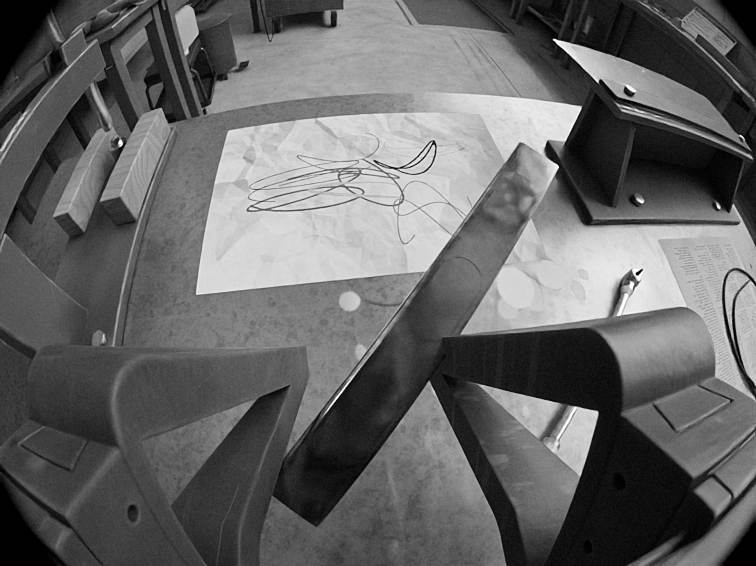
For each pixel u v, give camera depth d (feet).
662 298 0.918
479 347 0.211
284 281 0.874
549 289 0.907
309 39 6.855
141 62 6.855
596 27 6.529
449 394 0.273
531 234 0.991
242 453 0.207
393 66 6.213
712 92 4.116
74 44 0.490
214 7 8.960
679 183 1.180
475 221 0.321
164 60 2.661
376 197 1.019
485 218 0.324
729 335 0.853
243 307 0.834
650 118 0.813
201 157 1.088
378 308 0.855
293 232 0.946
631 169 1.165
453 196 1.039
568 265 0.949
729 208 1.137
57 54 0.454
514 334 0.167
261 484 0.194
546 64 7.056
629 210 1.044
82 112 5.787
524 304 0.881
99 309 0.755
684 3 3.454
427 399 0.757
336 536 0.600
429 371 0.271
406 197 1.025
